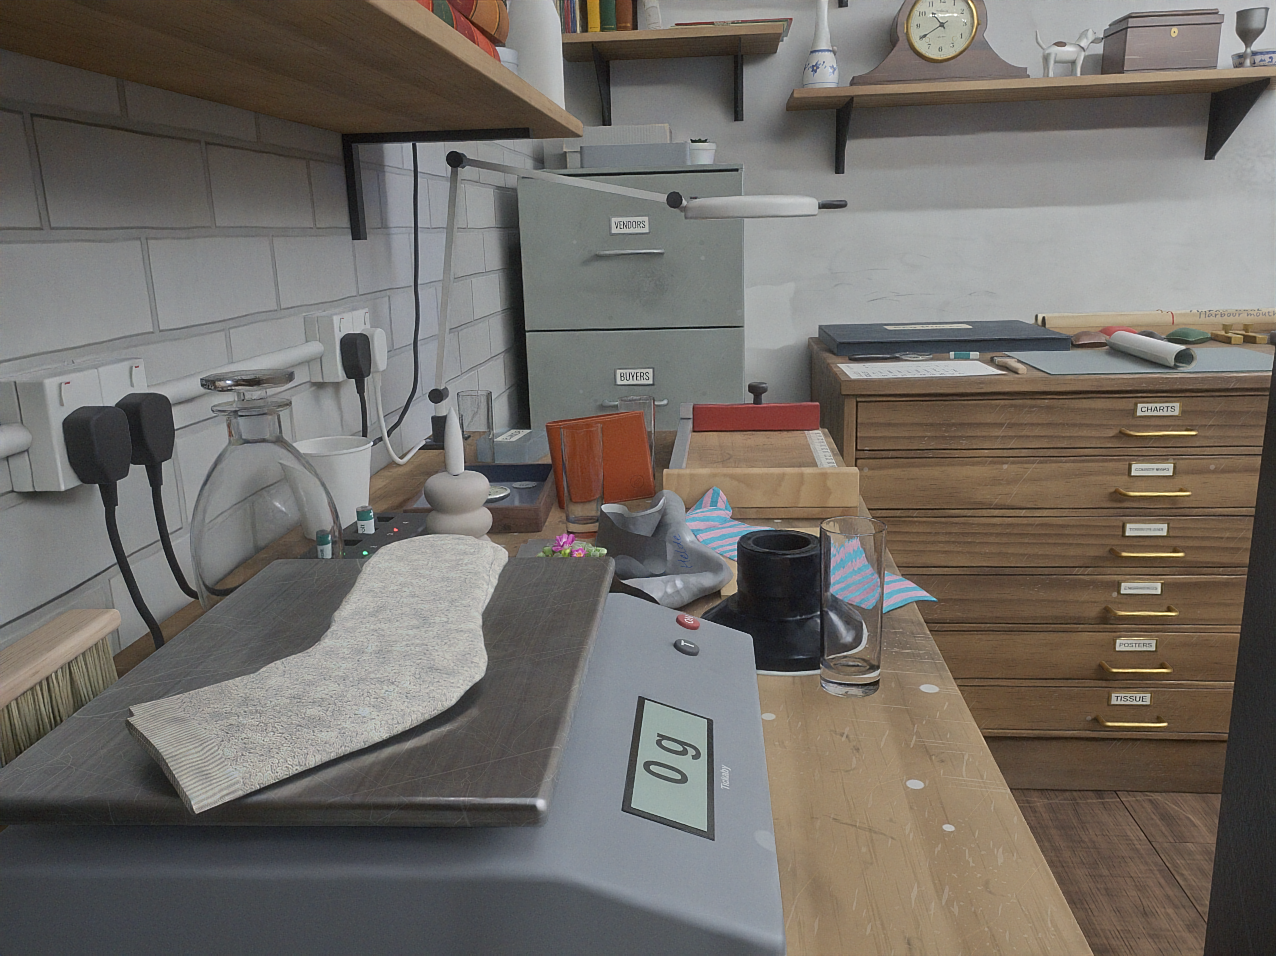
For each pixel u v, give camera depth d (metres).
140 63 0.740
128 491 0.815
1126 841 1.985
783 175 2.651
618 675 0.545
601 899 0.377
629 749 0.475
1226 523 1.972
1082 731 2.100
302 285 1.150
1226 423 1.927
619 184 2.062
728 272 2.087
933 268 2.678
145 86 0.845
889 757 0.569
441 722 0.437
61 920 0.394
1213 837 1.992
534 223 2.094
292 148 1.128
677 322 2.120
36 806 0.387
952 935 0.427
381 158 1.418
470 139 1.259
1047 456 1.975
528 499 1.118
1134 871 1.894
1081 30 2.514
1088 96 2.510
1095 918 1.771
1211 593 2.008
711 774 0.476
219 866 0.387
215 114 0.959
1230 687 2.051
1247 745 0.183
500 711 0.446
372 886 0.382
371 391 1.368
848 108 2.427
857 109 2.598
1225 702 2.060
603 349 2.146
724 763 0.491
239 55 0.716
